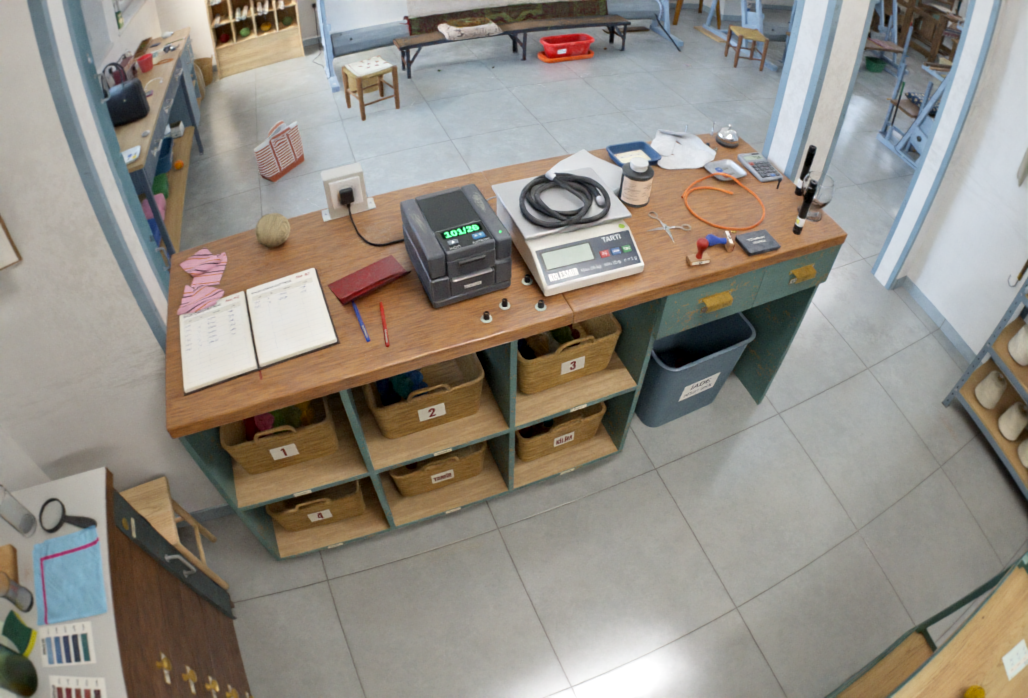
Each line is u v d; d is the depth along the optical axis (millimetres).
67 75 804
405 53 4086
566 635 1689
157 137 2362
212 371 1202
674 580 1811
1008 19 1589
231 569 1767
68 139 859
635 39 4966
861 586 1738
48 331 1114
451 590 1785
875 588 1725
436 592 1778
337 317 1337
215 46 4269
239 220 3045
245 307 1335
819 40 1451
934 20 5464
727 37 4709
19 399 1185
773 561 1838
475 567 1843
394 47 4718
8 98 723
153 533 1215
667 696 1538
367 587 1775
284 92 4162
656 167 1786
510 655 1642
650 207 1641
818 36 1448
